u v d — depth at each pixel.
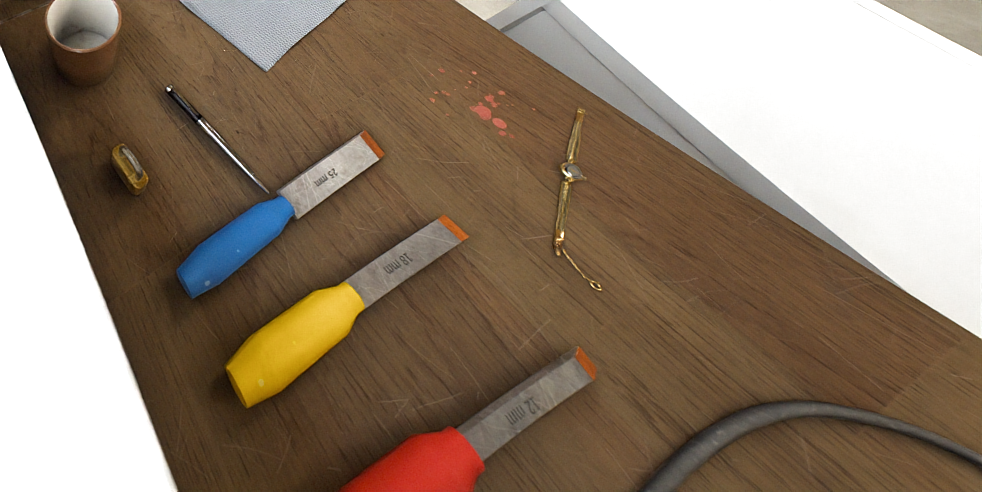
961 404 0.357
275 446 0.317
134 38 0.509
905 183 0.569
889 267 0.522
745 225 0.409
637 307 0.372
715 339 0.365
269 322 0.343
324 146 0.434
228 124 0.446
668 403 0.343
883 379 0.360
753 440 0.337
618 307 0.371
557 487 0.317
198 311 0.355
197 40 0.507
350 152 0.417
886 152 0.588
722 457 0.331
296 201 0.389
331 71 0.484
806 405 0.344
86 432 0.175
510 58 0.496
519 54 0.500
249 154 0.428
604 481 0.320
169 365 0.337
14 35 0.512
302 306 0.343
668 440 0.333
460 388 0.338
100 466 0.171
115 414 0.178
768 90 0.629
